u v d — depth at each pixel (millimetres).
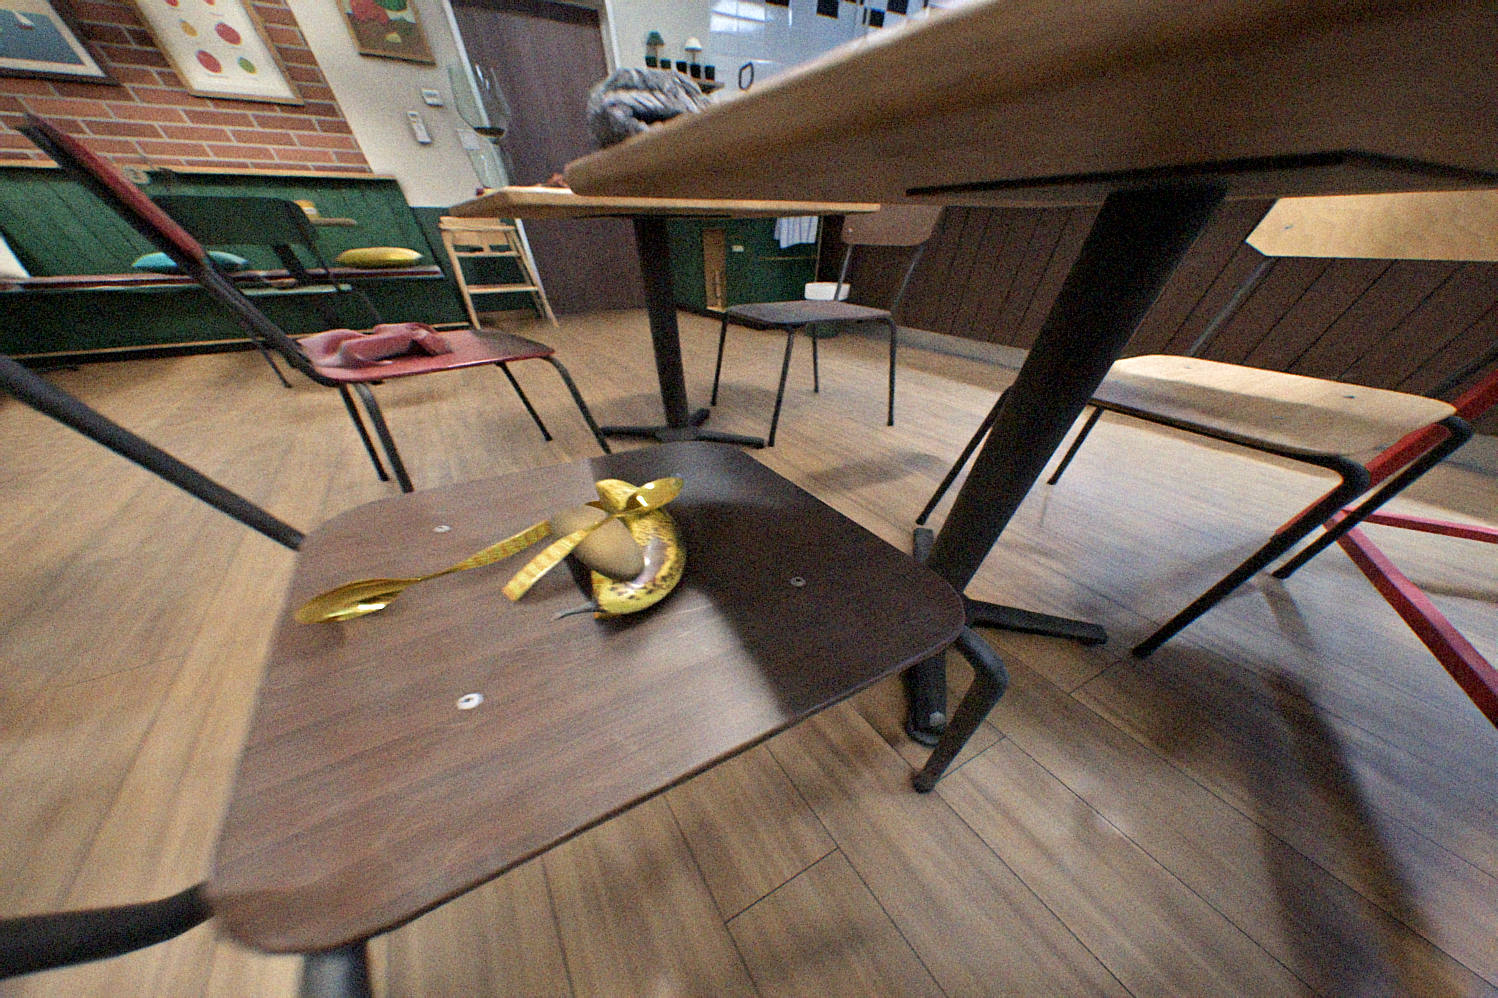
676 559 292
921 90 130
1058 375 418
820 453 1367
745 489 417
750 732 213
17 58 1914
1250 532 1003
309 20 2175
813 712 225
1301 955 419
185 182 2325
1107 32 94
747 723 217
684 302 3627
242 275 2330
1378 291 1279
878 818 518
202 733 608
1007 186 307
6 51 1894
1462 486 1179
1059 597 828
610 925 439
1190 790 542
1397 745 589
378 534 354
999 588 849
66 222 2234
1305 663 700
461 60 2471
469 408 1727
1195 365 786
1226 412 586
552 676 241
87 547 970
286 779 195
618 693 232
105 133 2131
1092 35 96
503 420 1616
